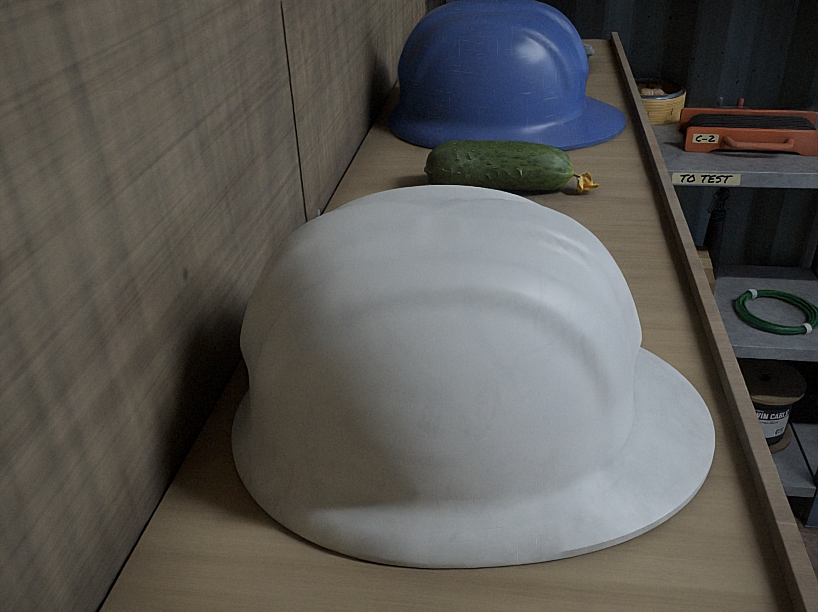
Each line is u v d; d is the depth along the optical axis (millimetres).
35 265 307
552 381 360
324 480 385
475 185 743
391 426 357
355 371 357
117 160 365
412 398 352
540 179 730
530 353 355
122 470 383
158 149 405
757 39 1732
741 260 2017
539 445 366
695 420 445
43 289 313
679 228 651
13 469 299
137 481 399
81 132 335
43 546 321
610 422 392
